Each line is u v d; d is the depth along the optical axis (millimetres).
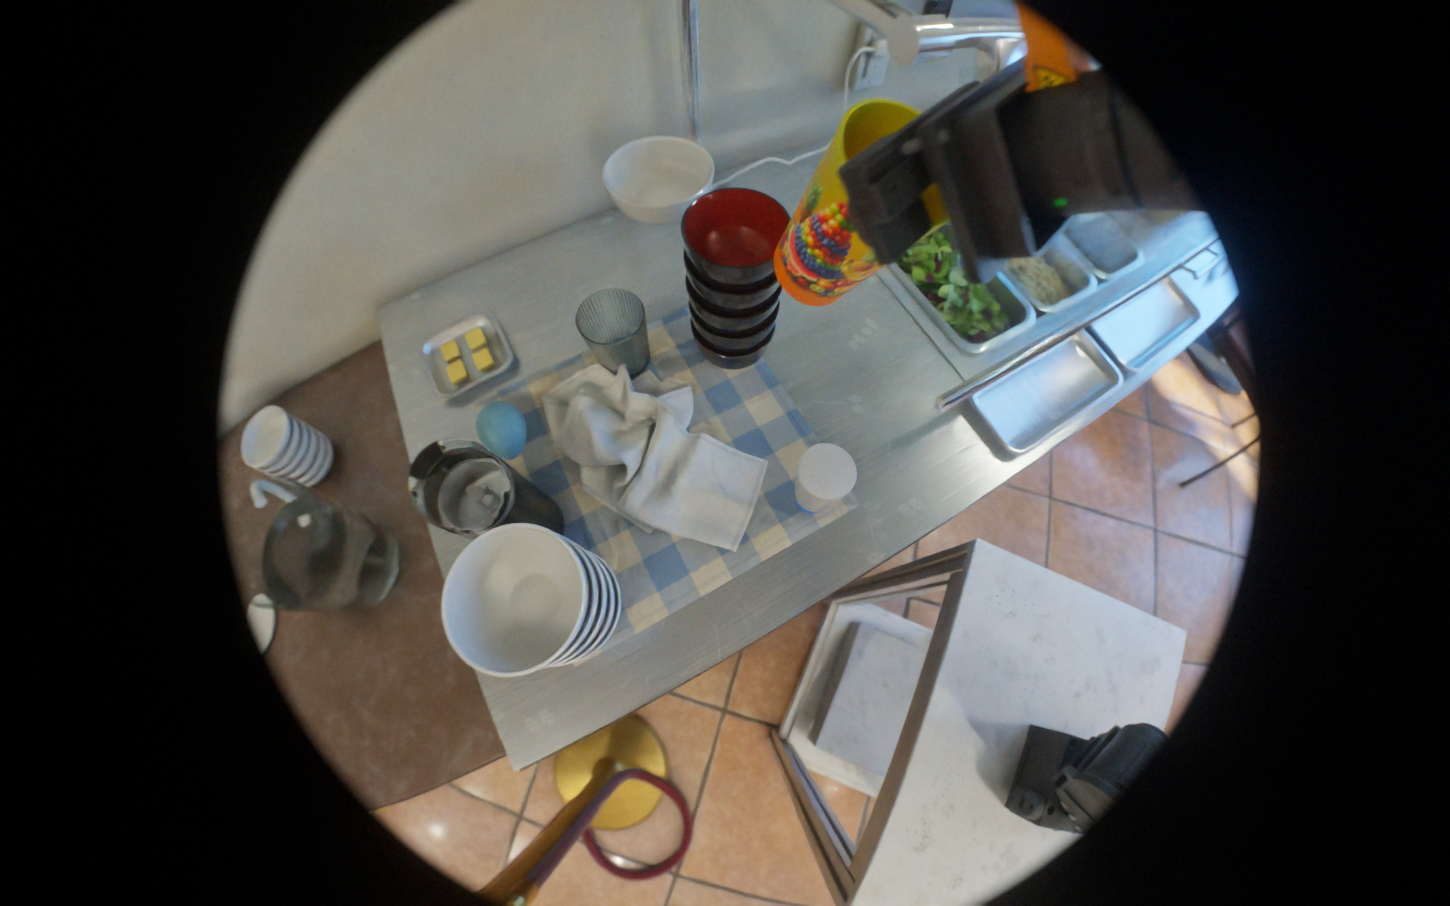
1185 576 1378
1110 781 291
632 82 583
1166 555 1407
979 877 394
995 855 403
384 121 455
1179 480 1517
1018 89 146
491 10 416
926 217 194
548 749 451
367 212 535
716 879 1049
